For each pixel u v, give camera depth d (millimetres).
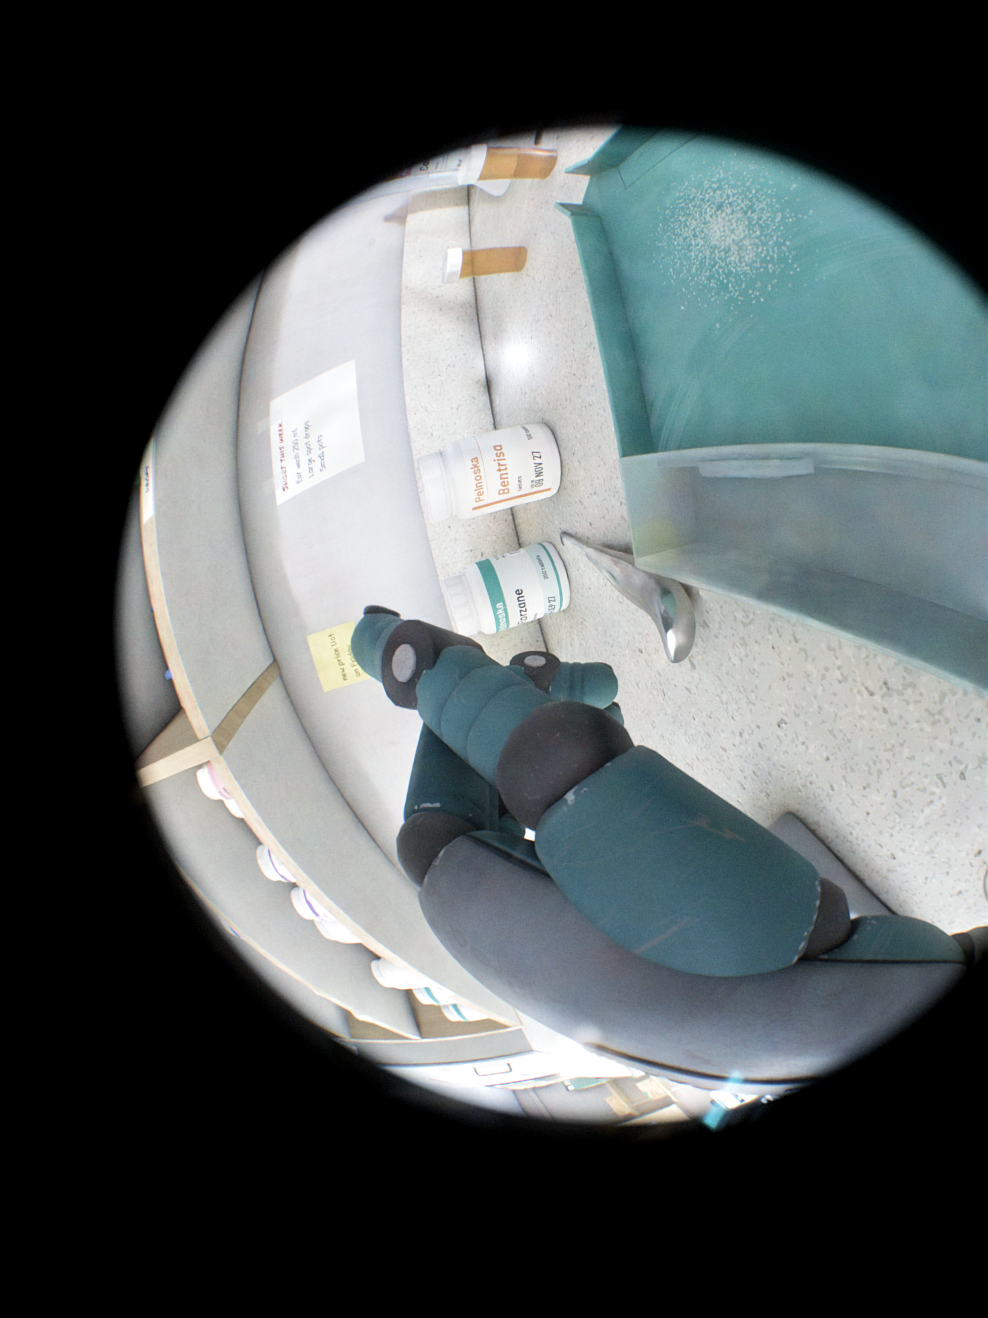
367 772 424
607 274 109
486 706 59
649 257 91
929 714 88
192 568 163
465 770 68
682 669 220
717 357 96
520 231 184
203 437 155
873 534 62
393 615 85
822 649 127
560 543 327
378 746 428
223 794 177
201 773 166
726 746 203
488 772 56
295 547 334
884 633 66
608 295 113
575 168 65
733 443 107
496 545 432
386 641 72
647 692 271
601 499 238
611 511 233
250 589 296
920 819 92
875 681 108
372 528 380
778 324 71
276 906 256
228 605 234
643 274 99
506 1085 432
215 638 197
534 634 475
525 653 115
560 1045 487
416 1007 377
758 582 97
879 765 111
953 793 78
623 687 306
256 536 300
